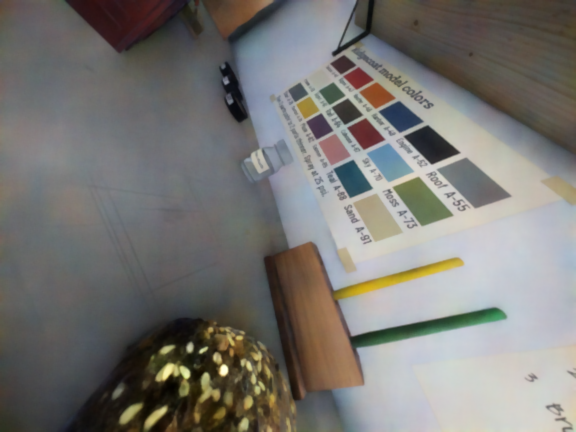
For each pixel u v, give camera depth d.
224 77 0.313
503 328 0.169
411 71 0.329
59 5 0.075
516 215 0.196
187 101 0.155
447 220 0.217
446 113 0.269
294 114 0.416
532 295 0.170
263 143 0.426
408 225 0.232
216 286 0.096
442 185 0.234
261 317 0.125
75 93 0.067
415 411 0.172
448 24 0.253
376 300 0.218
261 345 0.073
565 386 0.143
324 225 0.282
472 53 0.241
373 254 0.236
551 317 0.160
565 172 0.193
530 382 0.151
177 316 0.069
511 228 0.193
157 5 0.087
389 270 0.224
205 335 0.053
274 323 0.138
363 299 0.223
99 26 0.087
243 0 0.528
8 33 0.054
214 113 0.209
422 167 0.253
